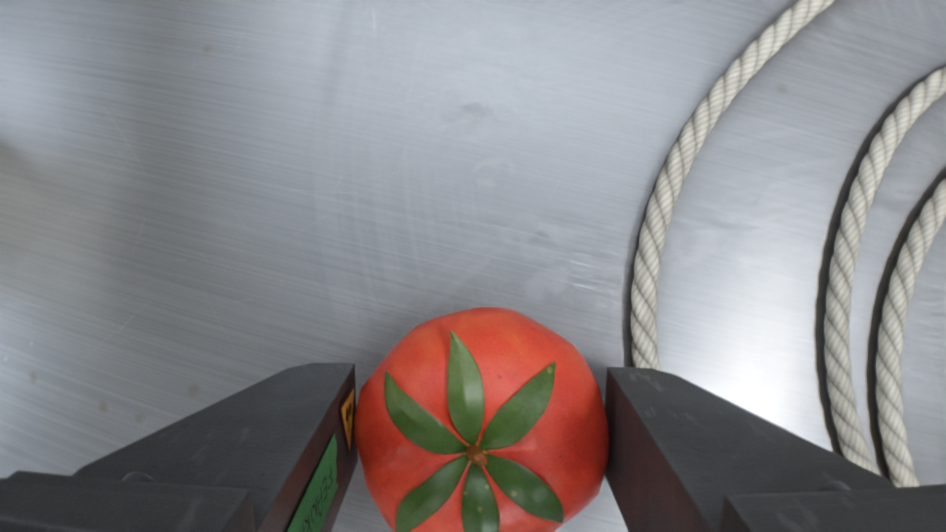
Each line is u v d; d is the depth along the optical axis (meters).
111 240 0.179
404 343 0.137
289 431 0.107
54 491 0.070
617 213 0.172
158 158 0.181
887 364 0.157
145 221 0.179
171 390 0.172
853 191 0.164
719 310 0.167
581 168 0.174
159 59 0.185
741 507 0.071
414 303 0.172
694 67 0.176
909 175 0.169
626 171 0.173
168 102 0.183
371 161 0.177
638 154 0.174
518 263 0.172
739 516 0.069
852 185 0.166
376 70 0.181
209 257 0.176
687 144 0.166
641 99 0.176
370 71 0.181
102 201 0.180
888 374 0.156
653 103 0.176
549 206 0.173
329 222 0.176
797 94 0.174
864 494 0.073
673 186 0.165
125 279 0.177
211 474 0.091
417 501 0.124
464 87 0.179
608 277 0.170
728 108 0.174
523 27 0.180
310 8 0.185
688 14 0.179
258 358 0.172
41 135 0.185
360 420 0.134
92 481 0.074
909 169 0.169
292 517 0.093
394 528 0.132
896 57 0.174
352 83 0.181
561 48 0.179
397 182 0.176
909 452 0.159
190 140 0.181
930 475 0.158
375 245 0.174
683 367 0.166
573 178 0.174
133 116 0.183
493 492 0.124
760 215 0.170
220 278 0.175
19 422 0.173
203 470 0.092
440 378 0.127
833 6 0.177
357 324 0.172
